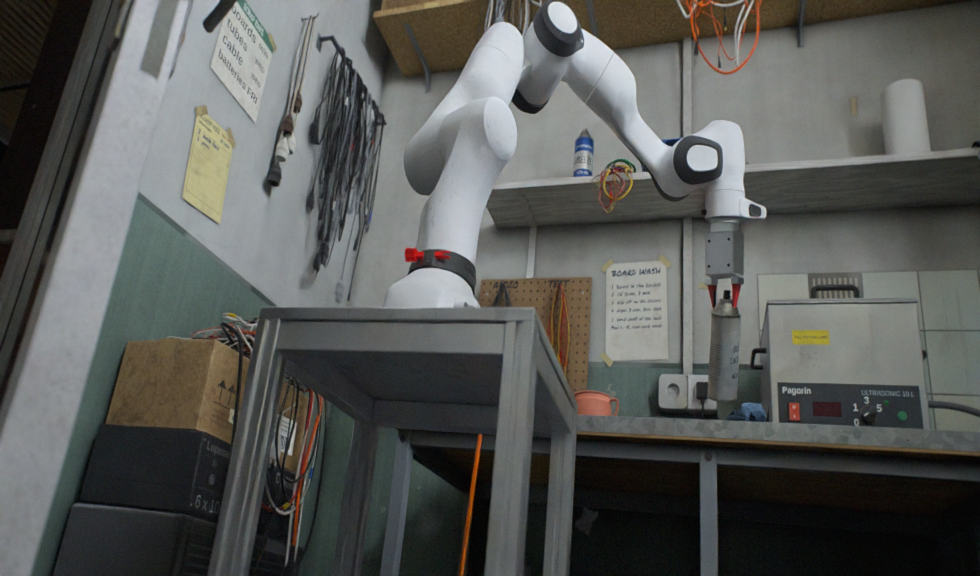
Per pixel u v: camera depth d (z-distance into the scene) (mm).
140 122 769
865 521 1737
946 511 1620
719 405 1982
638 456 1453
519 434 852
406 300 1035
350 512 1270
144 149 767
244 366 1500
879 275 1954
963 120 2022
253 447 958
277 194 2102
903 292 1919
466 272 1139
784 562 1803
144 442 1387
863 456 1319
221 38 1858
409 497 2193
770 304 1676
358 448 1305
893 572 1721
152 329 1619
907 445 1271
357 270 2543
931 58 2112
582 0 2318
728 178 1482
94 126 762
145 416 1424
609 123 1525
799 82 2224
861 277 1969
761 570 1814
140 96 774
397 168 2637
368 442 1298
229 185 1889
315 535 2254
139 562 1287
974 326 1838
